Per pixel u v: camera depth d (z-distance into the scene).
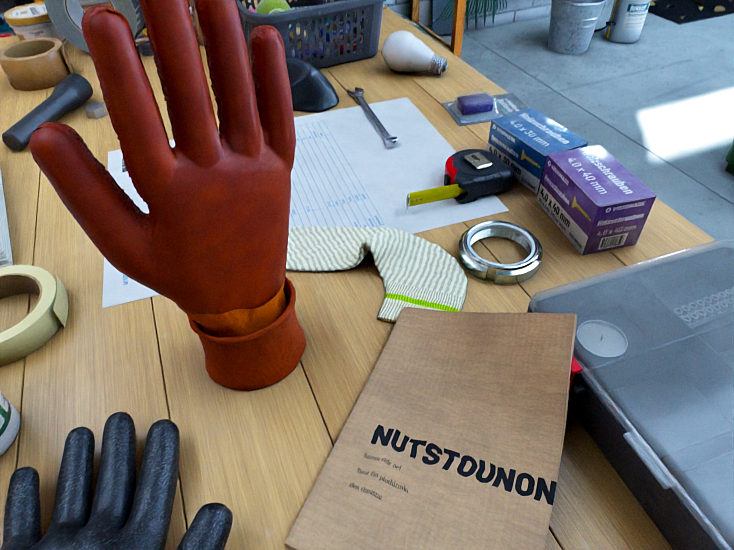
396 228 0.558
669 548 0.324
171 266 0.331
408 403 0.397
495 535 0.326
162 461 0.350
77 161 0.281
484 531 0.329
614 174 0.513
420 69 0.825
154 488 0.338
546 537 0.321
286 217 0.371
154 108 0.277
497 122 0.615
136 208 0.317
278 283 0.391
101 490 0.339
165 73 0.276
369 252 0.532
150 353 0.447
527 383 0.370
